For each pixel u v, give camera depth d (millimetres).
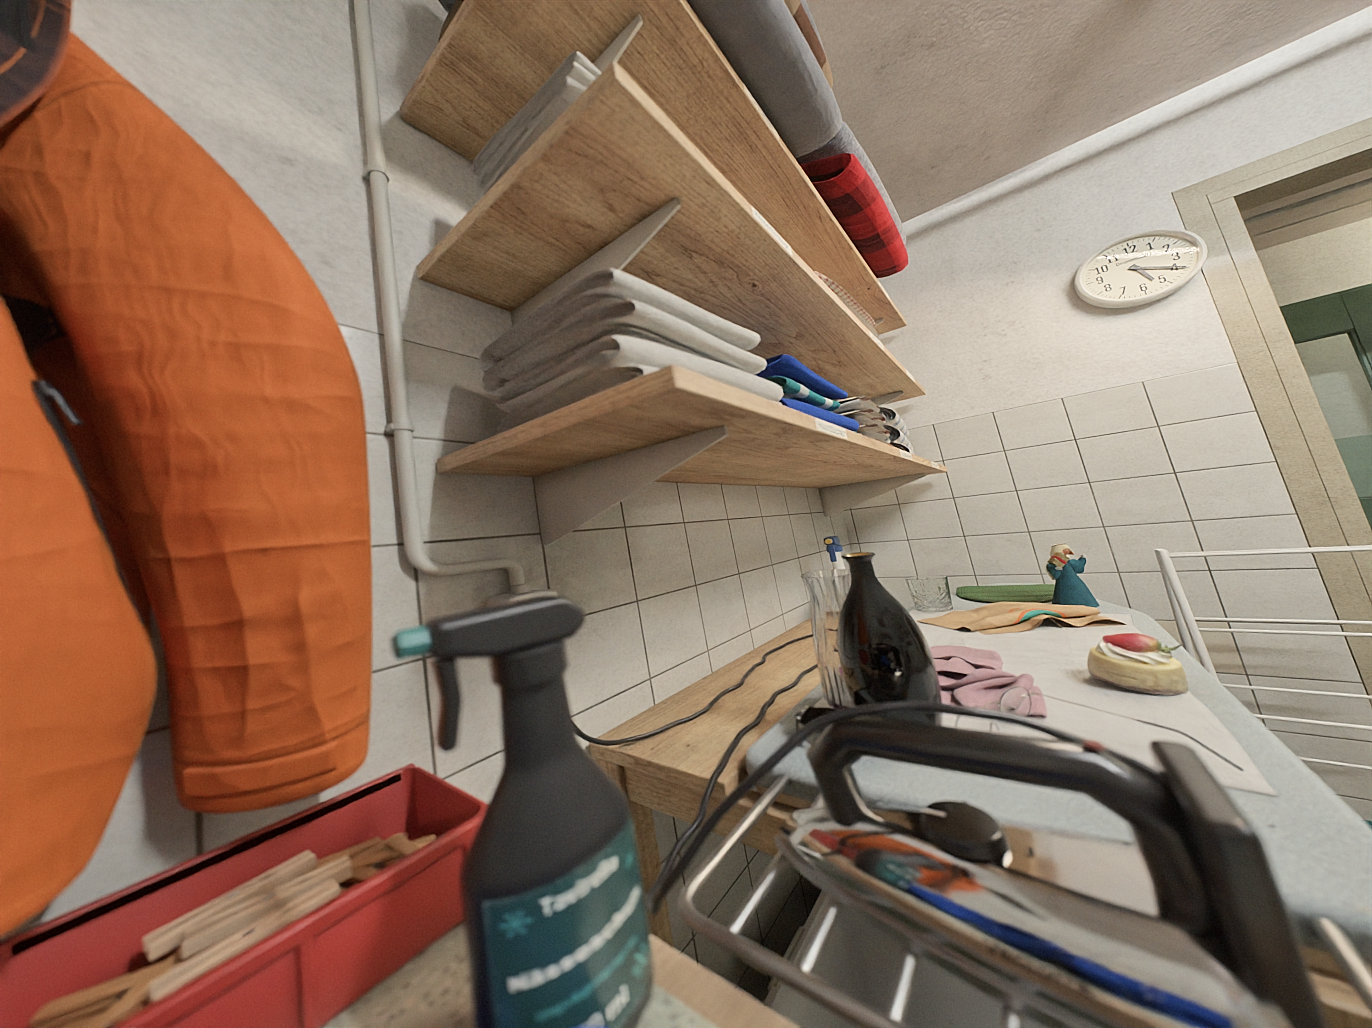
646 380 298
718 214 465
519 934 183
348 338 449
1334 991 219
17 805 193
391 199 519
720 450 527
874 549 1435
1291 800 302
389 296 470
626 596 658
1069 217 1148
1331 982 223
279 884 281
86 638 220
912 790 355
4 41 252
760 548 1005
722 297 633
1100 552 1109
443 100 534
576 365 402
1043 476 1177
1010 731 428
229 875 283
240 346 268
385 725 398
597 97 330
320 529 286
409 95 533
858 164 747
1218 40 912
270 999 205
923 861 242
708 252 527
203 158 288
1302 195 1462
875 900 249
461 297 561
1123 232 1087
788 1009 579
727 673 743
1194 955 177
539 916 187
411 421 478
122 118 274
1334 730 898
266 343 274
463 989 230
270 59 454
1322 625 907
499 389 463
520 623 222
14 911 189
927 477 1343
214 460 260
